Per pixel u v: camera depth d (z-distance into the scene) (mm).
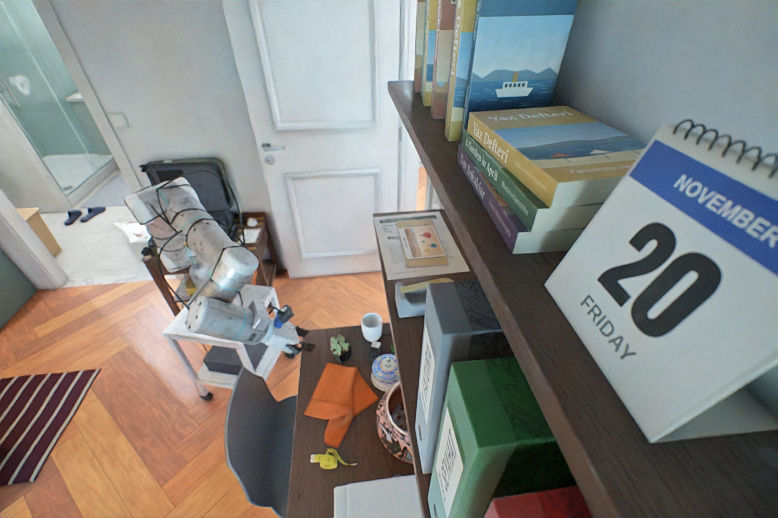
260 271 2329
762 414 207
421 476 526
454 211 395
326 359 1310
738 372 163
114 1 1735
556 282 281
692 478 182
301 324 2431
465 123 521
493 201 368
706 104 332
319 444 1072
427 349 407
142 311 2535
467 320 339
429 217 1091
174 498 1626
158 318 2482
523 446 254
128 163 2204
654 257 208
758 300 160
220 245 994
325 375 1254
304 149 2167
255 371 1888
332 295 2651
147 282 2776
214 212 2378
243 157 2278
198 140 2181
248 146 2239
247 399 1235
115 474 1707
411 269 898
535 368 238
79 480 1689
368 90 1999
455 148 532
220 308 936
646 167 222
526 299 283
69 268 2915
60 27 1762
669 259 200
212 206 2356
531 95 507
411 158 2324
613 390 221
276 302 1904
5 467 1729
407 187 2454
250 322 988
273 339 1047
